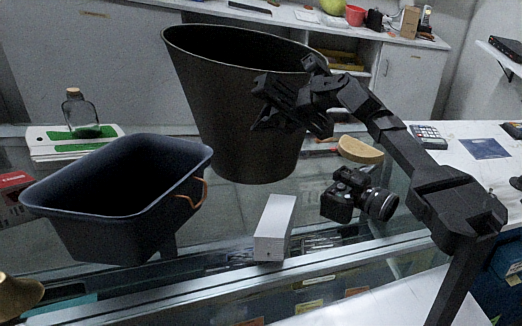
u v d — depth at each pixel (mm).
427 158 519
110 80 1588
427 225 447
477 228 453
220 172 808
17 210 596
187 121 1833
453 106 3102
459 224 419
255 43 817
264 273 683
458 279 467
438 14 2631
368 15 2127
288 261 720
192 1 1619
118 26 1502
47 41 1428
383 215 841
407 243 865
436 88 2585
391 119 559
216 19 1926
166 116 1772
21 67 1433
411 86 2456
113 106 1645
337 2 2075
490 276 1221
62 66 1489
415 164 497
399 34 2279
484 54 2729
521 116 2496
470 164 1235
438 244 430
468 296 889
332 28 1958
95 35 1484
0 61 1634
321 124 671
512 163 1342
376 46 2199
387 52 2209
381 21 2130
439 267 930
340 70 2177
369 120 546
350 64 2263
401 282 854
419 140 1208
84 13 1434
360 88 547
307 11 2035
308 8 2061
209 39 764
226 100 698
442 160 1194
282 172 861
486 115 2780
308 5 2101
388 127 539
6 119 1743
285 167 859
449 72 3003
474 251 443
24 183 586
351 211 820
